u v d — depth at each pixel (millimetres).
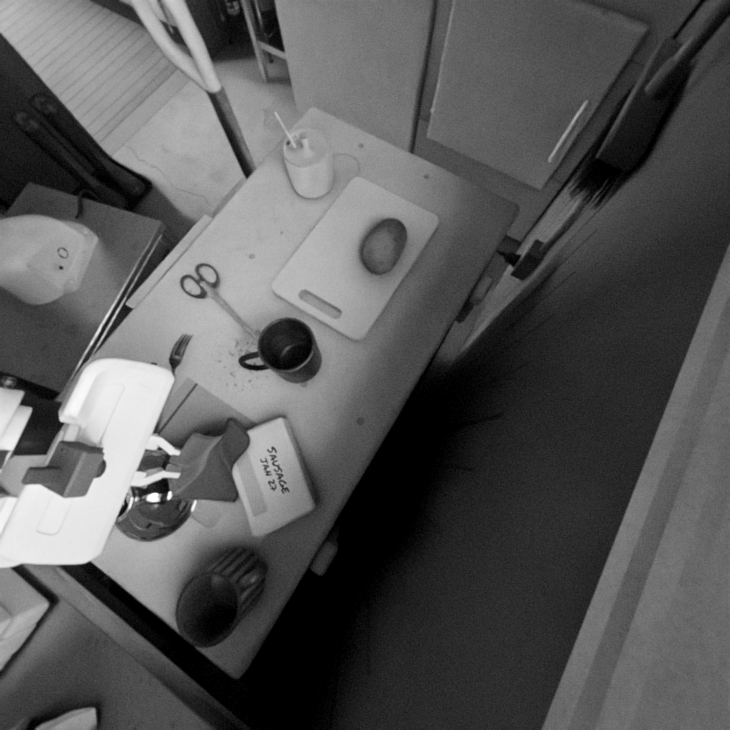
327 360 514
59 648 374
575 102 942
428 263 558
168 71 1862
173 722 355
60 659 371
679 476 127
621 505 163
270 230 578
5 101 1291
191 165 1685
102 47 1918
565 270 519
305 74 1355
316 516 455
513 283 1006
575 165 1109
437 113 1189
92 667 369
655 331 217
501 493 292
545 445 267
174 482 393
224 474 458
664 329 209
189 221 1595
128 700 361
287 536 448
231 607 417
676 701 93
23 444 346
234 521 454
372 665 347
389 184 602
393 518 688
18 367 647
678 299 213
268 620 423
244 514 456
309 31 1193
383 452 1301
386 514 797
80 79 1852
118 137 1738
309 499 416
